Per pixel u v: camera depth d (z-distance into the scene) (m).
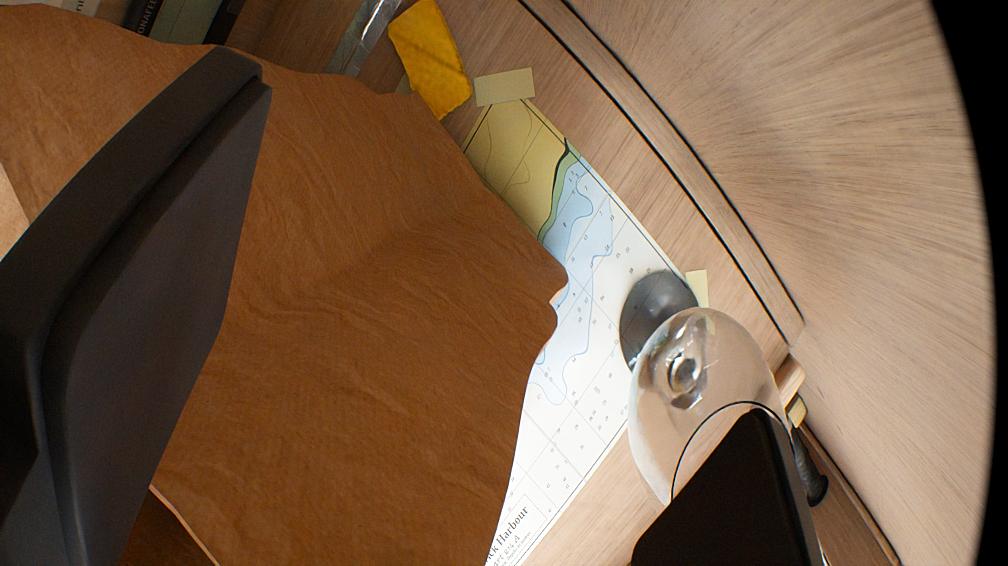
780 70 0.140
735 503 0.063
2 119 0.084
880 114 0.093
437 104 0.398
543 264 0.379
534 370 0.424
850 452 0.452
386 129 0.291
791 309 0.347
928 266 0.105
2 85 0.085
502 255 0.304
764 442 0.061
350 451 0.113
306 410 0.117
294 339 0.141
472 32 0.387
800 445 0.661
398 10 0.400
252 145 0.055
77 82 0.106
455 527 0.108
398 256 0.227
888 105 0.086
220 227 0.054
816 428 0.661
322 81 0.256
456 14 0.388
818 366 0.392
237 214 0.060
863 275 0.171
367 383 0.132
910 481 0.240
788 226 0.248
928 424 0.163
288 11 0.427
